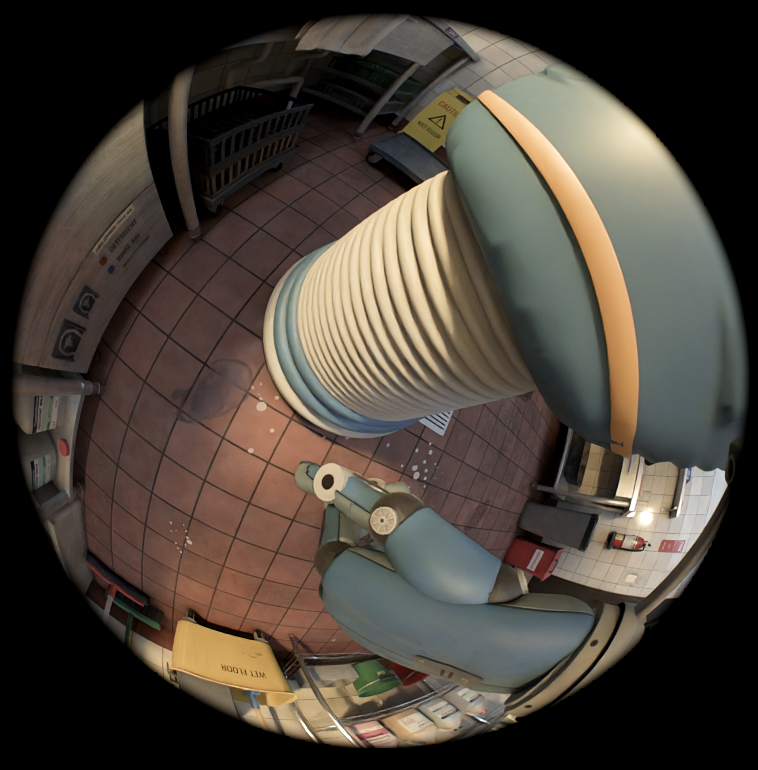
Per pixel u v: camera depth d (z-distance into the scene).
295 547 0.593
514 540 1.287
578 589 0.735
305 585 0.585
